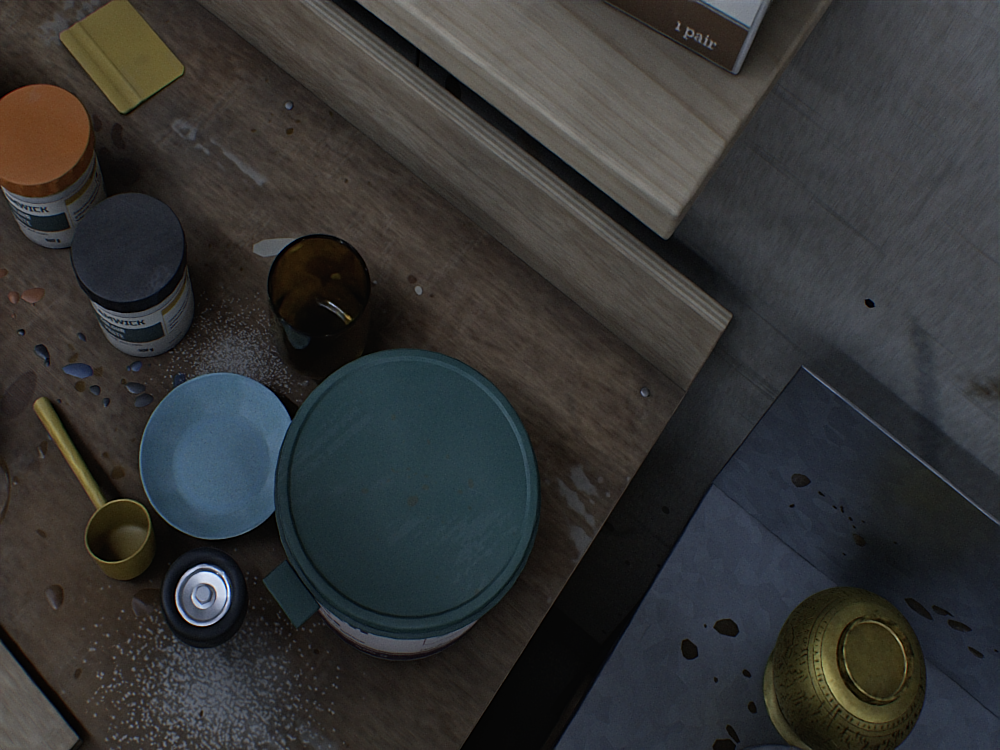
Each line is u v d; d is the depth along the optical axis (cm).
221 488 82.5
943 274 71.5
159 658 77.8
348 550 69.3
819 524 93.0
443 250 93.2
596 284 89.0
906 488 81.8
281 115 95.8
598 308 91.2
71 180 81.7
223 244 90.4
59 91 83.2
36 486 80.9
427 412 73.5
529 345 91.1
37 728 73.4
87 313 86.5
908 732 84.4
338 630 76.8
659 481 116.2
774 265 81.6
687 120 51.3
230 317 88.2
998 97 60.0
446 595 69.2
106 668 77.0
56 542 79.7
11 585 78.1
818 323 82.9
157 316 81.3
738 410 97.7
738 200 79.3
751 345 90.1
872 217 72.1
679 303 83.6
